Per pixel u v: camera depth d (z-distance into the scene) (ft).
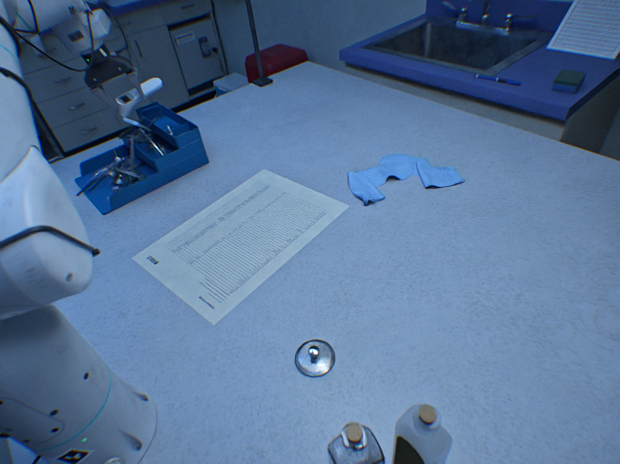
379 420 1.887
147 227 3.165
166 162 3.500
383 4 6.705
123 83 9.860
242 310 2.455
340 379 2.058
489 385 1.955
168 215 3.254
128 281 2.743
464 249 2.637
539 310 2.236
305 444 1.842
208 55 10.987
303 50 8.427
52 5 2.565
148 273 2.780
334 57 8.204
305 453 1.814
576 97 3.699
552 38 4.610
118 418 1.759
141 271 2.802
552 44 4.599
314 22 8.118
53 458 1.622
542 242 2.610
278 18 8.884
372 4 6.867
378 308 2.360
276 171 3.570
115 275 2.800
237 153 3.879
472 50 5.488
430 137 3.724
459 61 5.703
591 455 1.690
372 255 2.684
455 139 3.653
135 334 2.405
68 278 1.165
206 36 10.777
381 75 5.117
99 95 3.400
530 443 1.748
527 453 1.721
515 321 2.201
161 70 10.329
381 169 3.371
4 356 1.275
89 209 3.436
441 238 2.734
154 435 1.945
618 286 2.299
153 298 2.604
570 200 2.882
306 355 2.151
